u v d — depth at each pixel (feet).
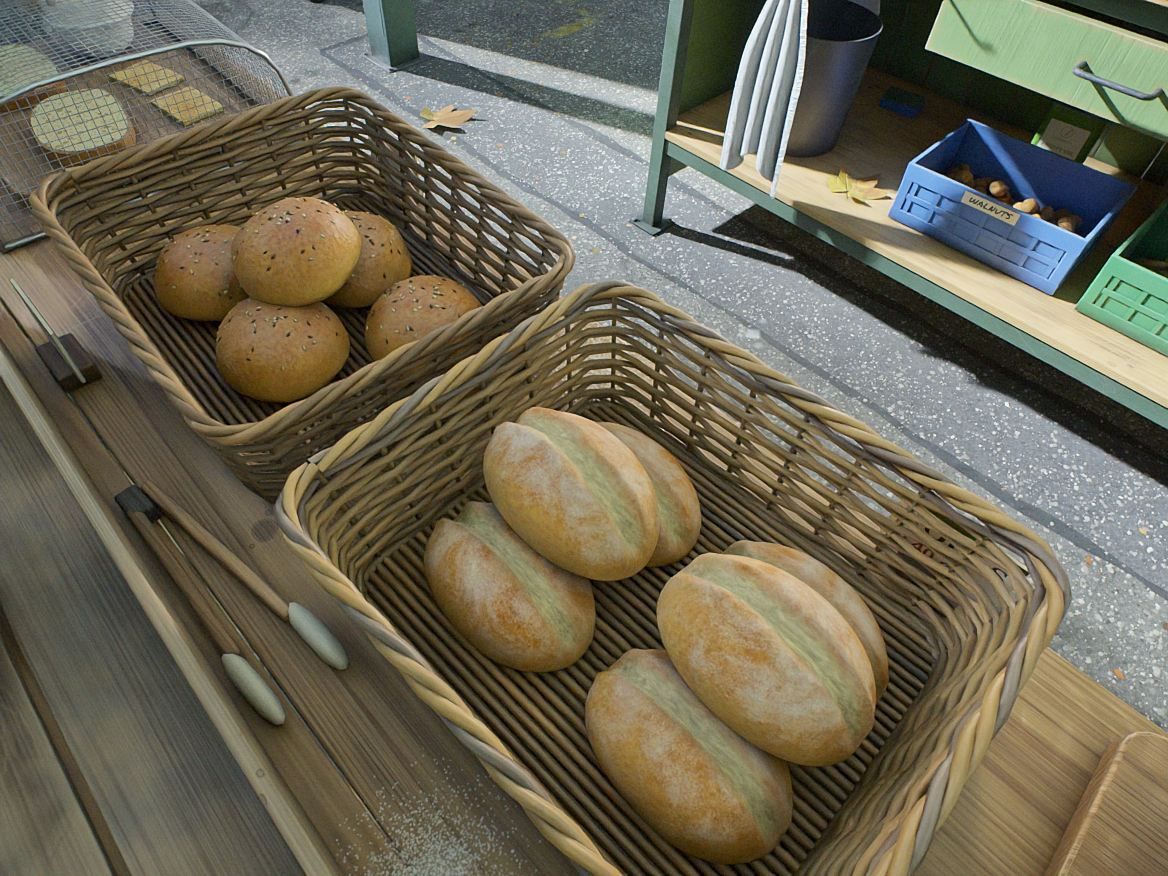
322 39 8.866
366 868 1.176
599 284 1.594
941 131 6.171
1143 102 3.631
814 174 5.684
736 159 5.370
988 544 1.286
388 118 2.014
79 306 1.967
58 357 1.776
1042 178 5.301
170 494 1.605
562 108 8.029
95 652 1.346
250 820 1.183
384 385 1.470
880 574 1.476
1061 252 4.664
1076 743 1.339
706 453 1.730
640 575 1.504
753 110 5.006
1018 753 1.325
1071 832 1.195
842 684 1.105
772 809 1.144
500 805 1.241
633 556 1.308
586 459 1.307
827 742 1.080
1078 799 1.279
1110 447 5.262
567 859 1.194
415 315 1.720
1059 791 1.287
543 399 1.657
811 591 1.180
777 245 6.618
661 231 6.682
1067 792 1.286
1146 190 5.711
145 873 1.133
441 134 7.596
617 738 1.176
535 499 1.271
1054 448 5.237
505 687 1.347
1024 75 3.936
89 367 1.769
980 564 1.308
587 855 0.908
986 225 4.905
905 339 5.898
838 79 5.341
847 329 5.948
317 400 1.363
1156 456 5.220
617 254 6.453
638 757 1.149
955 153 5.618
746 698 1.085
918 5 6.367
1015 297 4.837
